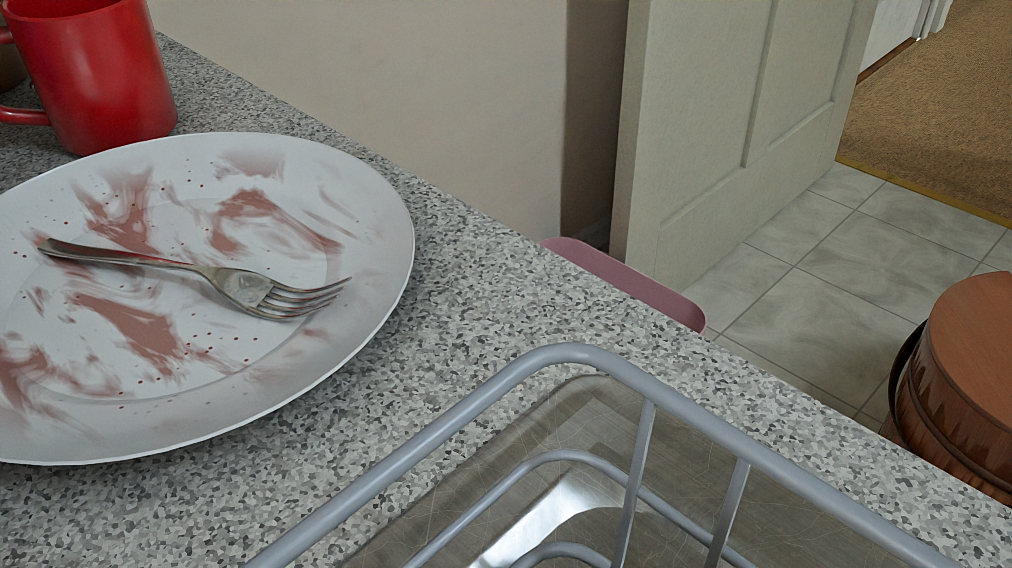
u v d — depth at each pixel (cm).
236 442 35.3
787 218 201.2
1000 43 276.6
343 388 37.6
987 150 224.1
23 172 52.3
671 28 128.4
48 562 30.9
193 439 32.4
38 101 59.8
